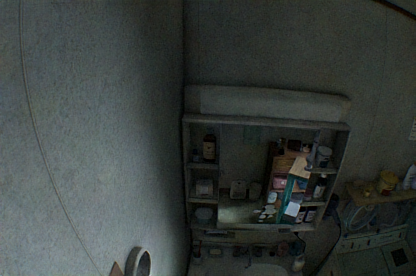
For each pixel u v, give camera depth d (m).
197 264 1.366
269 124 0.935
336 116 0.886
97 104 0.342
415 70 0.813
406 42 0.762
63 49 0.238
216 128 1.111
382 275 0.981
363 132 1.032
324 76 0.943
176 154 0.958
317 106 0.882
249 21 0.883
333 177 1.045
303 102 0.892
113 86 0.391
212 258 1.416
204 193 1.201
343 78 0.930
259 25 0.886
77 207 0.290
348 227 1.249
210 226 1.267
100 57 0.333
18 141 0.179
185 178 1.104
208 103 0.932
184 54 0.981
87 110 0.315
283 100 0.901
